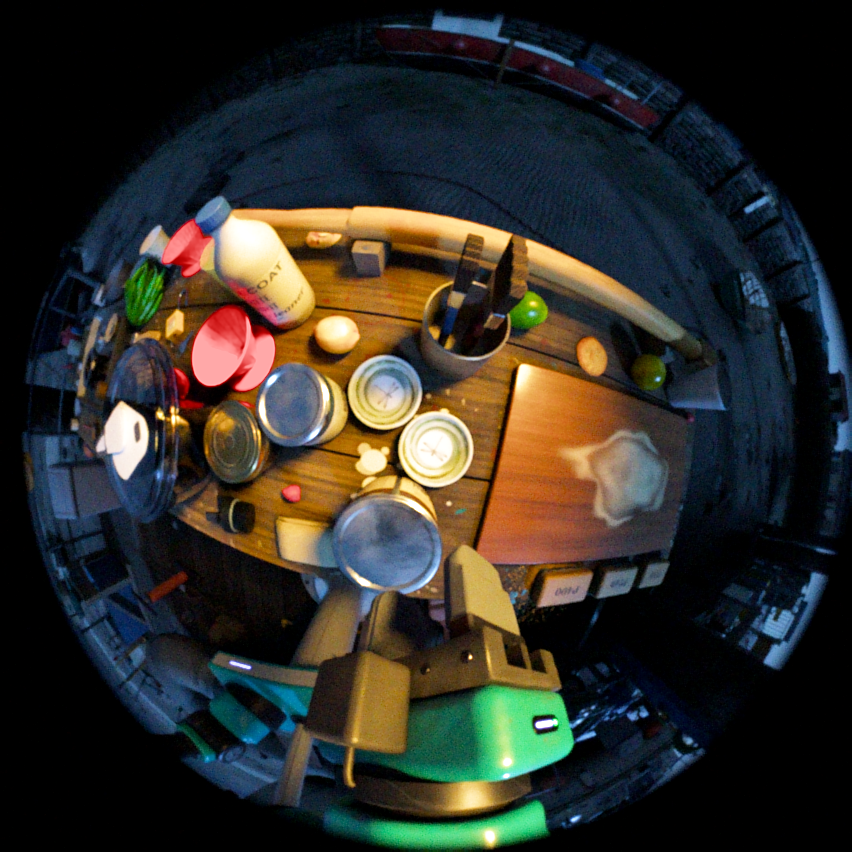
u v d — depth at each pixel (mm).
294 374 243
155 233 196
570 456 362
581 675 1253
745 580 1394
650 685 694
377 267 324
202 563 992
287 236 332
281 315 282
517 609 1191
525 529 352
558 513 358
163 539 947
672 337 323
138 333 277
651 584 367
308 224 258
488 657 54
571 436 362
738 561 2291
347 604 775
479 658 55
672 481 392
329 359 340
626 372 394
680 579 2340
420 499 262
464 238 277
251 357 290
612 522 369
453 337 357
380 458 346
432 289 358
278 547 307
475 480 361
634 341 399
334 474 339
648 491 381
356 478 342
